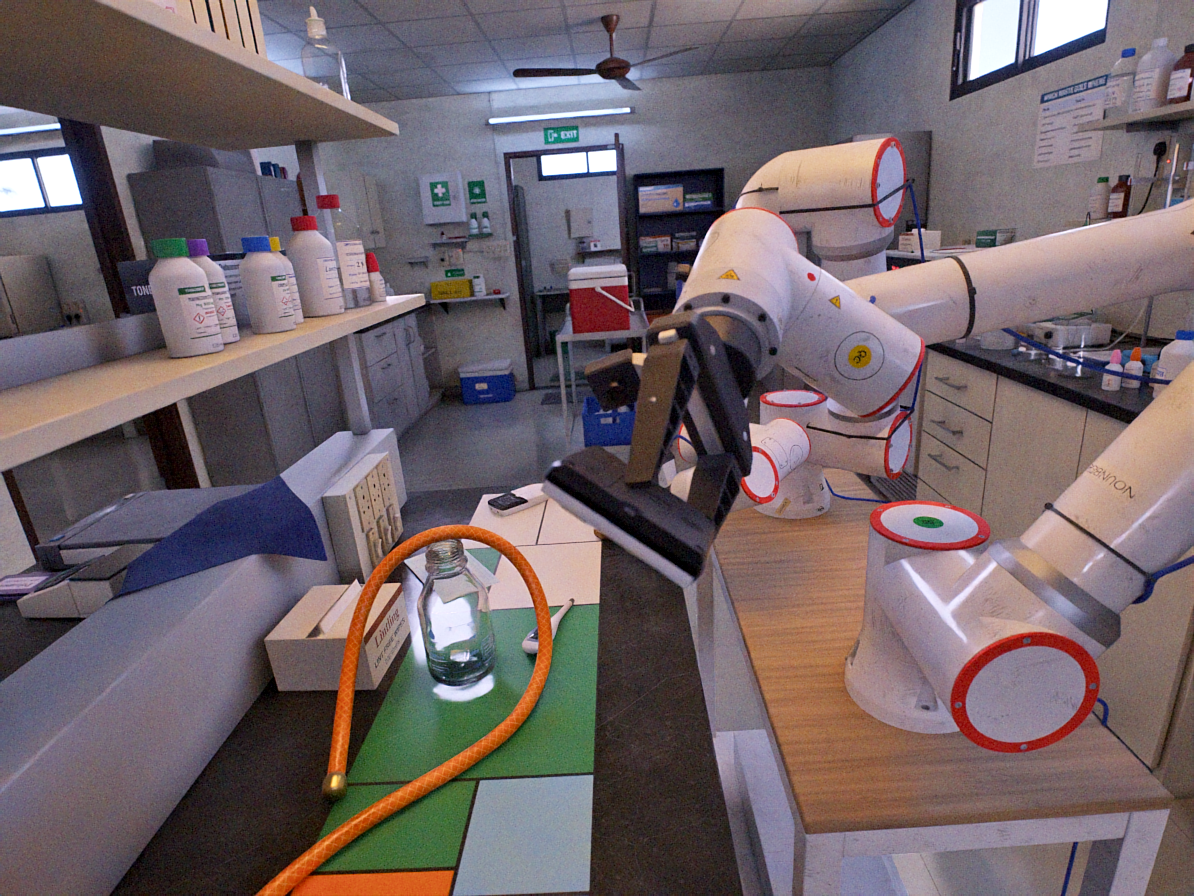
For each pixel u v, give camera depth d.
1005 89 2.962
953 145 3.456
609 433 3.627
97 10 0.484
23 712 0.537
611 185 7.655
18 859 0.465
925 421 2.556
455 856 0.560
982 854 1.423
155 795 0.606
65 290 5.865
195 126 0.930
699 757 0.651
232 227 3.113
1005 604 0.520
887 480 3.157
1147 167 2.199
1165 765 1.478
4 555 2.252
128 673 0.586
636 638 0.850
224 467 3.403
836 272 0.954
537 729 0.702
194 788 0.655
